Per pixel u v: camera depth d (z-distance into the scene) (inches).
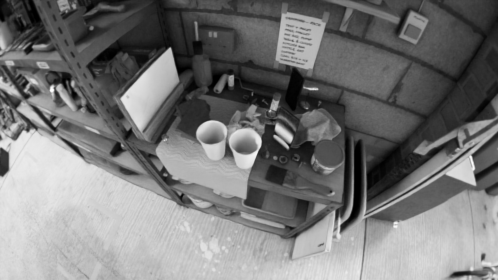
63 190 54.36
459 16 13.36
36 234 43.01
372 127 33.67
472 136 14.84
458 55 17.08
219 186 28.20
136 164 40.49
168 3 25.39
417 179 27.87
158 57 23.69
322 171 23.41
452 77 19.85
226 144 26.57
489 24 11.01
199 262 46.75
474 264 37.97
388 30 19.77
